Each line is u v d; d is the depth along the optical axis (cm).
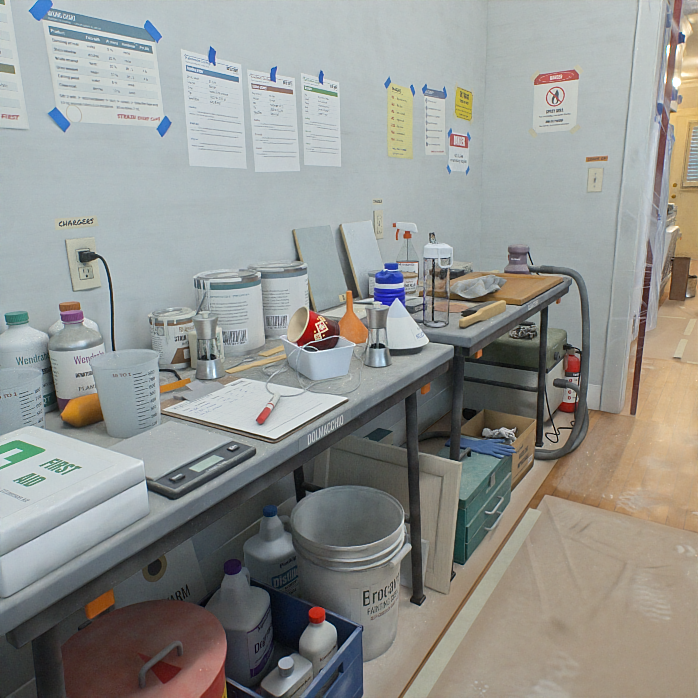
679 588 177.1
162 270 149.9
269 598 146.9
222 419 104.0
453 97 279.3
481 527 198.9
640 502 224.8
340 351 125.7
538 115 298.3
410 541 180.3
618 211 288.6
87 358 106.5
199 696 96.6
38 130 119.7
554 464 256.4
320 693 134.2
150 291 147.6
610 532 206.0
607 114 281.3
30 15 115.7
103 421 106.5
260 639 140.9
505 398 289.5
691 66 719.1
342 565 142.5
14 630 61.6
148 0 137.0
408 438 156.3
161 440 93.1
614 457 261.6
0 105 113.0
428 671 149.2
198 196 156.7
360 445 190.6
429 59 254.7
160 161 145.3
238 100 164.3
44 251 123.8
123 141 136.1
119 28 131.7
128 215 139.6
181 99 148.3
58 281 127.2
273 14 171.8
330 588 145.4
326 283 199.7
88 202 130.7
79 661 102.8
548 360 274.4
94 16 126.6
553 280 230.6
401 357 141.0
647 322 460.1
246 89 166.5
